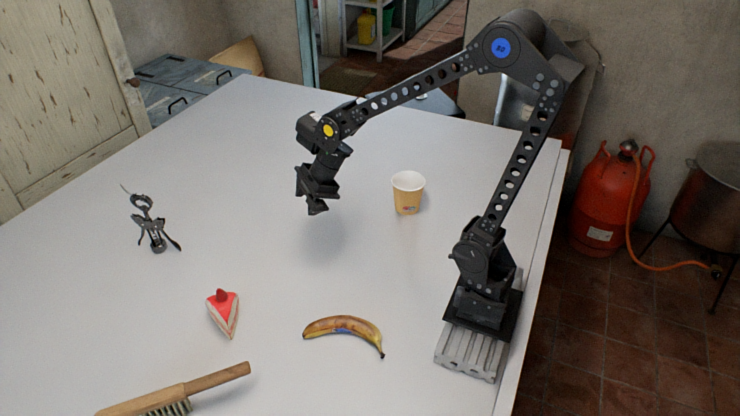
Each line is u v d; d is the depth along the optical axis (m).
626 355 1.902
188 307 1.018
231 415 0.832
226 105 1.747
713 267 1.868
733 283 2.206
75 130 1.486
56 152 1.446
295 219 1.247
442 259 1.137
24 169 1.368
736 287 2.187
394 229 1.220
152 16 2.313
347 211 1.275
